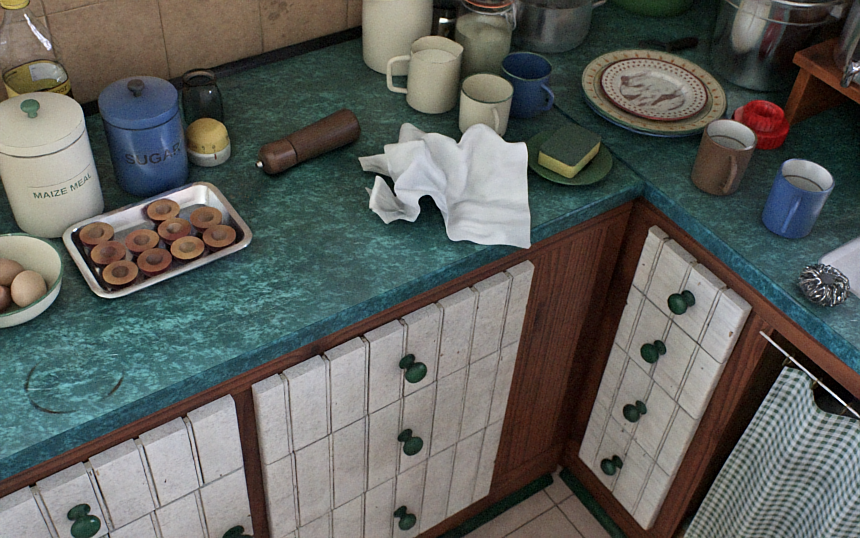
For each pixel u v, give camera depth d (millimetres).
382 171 1448
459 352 1502
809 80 1558
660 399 1700
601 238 1584
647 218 1579
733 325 1466
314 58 1674
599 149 1510
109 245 1264
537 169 1461
